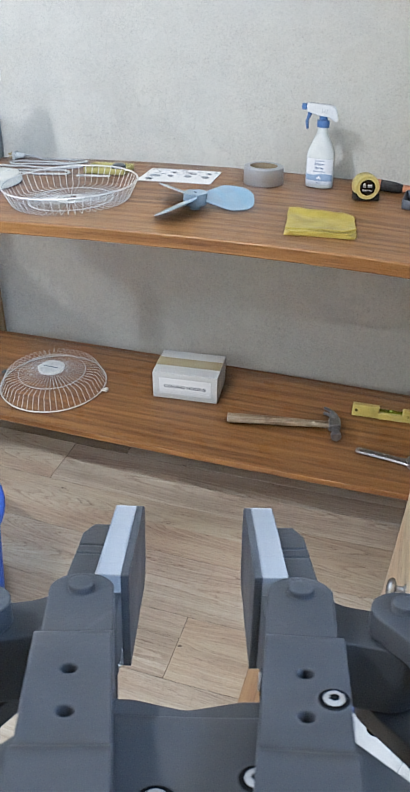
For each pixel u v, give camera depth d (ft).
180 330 7.288
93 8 5.621
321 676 0.275
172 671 4.721
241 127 5.854
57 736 0.236
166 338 7.405
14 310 7.891
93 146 6.416
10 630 0.359
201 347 7.320
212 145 6.037
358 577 5.486
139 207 4.923
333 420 5.986
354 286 6.351
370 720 0.358
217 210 4.842
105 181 5.647
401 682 0.346
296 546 0.471
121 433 5.984
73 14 5.706
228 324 7.051
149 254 6.897
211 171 5.924
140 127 6.156
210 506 6.294
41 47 5.983
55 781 0.203
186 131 6.039
